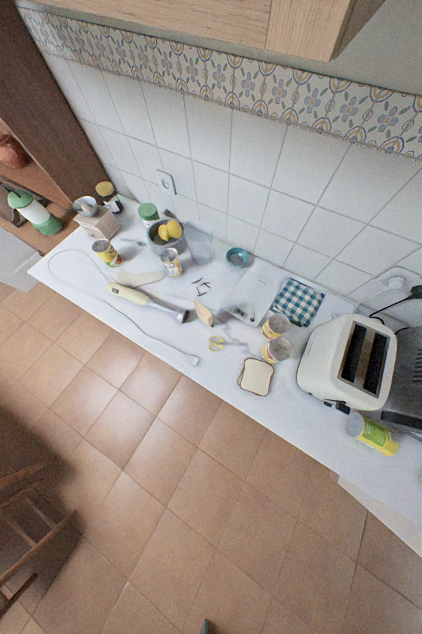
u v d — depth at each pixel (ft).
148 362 4.959
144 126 1.896
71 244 2.757
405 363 1.895
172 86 1.477
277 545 3.625
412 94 0.967
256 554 3.579
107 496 3.914
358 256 1.864
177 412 4.507
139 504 3.863
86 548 3.617
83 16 1.423
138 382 4.770
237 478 4.021
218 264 2.612
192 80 1.380
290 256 2.342
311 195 1.618
